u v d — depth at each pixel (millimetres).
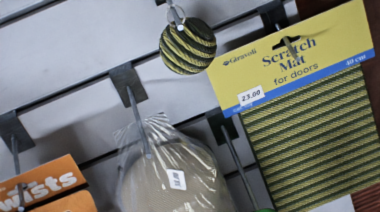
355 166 963
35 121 859
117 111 877
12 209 821
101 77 863
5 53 801
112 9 800
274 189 953
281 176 944
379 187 1116
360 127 930
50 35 801
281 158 928
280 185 952
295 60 850
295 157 932
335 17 831
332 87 887
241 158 962
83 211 823
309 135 918
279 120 898
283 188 957
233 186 987
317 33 837
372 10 929
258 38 863
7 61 807
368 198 1124
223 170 967
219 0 823
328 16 828
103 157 930
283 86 866
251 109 878
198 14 827
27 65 815
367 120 926
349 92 897
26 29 790
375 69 986
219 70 836
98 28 809
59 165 800
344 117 914
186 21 767
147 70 854
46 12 784
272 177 944
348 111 912
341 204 1054
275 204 971
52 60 819
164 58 770
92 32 810
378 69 987
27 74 822
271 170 936
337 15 830
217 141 934
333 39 846
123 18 809
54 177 808
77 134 883
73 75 836
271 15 846
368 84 998
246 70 844
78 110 864
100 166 918
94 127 882
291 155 931
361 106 913
